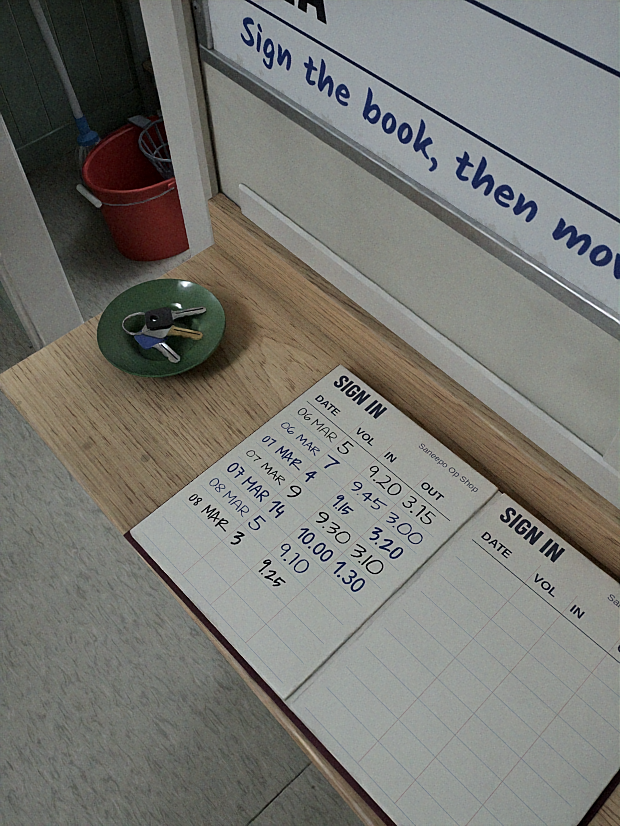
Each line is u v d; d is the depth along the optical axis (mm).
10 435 1823
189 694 1480
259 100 553
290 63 476
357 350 620
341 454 569
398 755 453
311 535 533
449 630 494
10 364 1943
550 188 376
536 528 533
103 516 1698
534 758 450
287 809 1365
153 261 2137
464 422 558
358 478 558
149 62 2331
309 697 472
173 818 1361
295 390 617
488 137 388
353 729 462
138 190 1907
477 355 529
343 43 429
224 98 588
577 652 484
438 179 434
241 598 509
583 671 478
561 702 468
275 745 1425
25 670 1512
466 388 551
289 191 594
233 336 650
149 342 621
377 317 589
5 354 1962
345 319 605
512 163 386
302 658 486
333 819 1355
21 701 1479
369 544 529
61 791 1389
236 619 501
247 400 612
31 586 1610
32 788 1393
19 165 1551
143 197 1936
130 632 1550
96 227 2220
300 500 549
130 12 2206
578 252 386
